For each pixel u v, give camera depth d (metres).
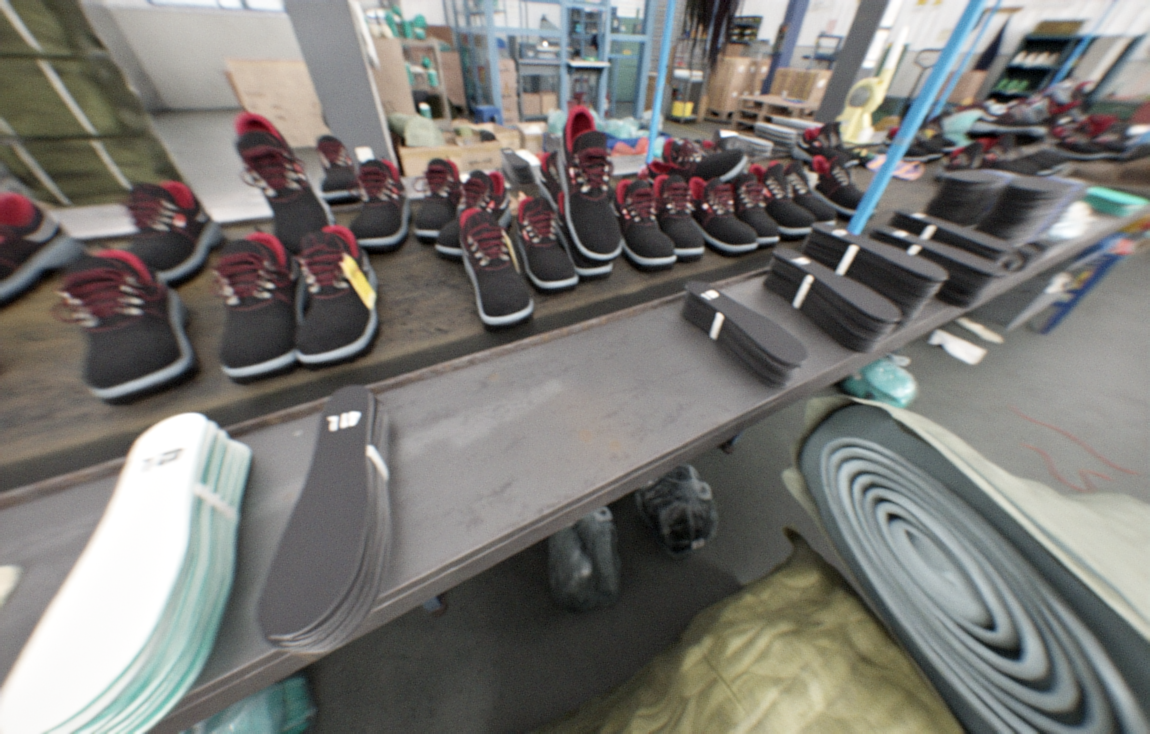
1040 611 0.268
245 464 0.420
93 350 0.465
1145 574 0.553
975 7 0.597
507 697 0.844
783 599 0.463
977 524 0.309
